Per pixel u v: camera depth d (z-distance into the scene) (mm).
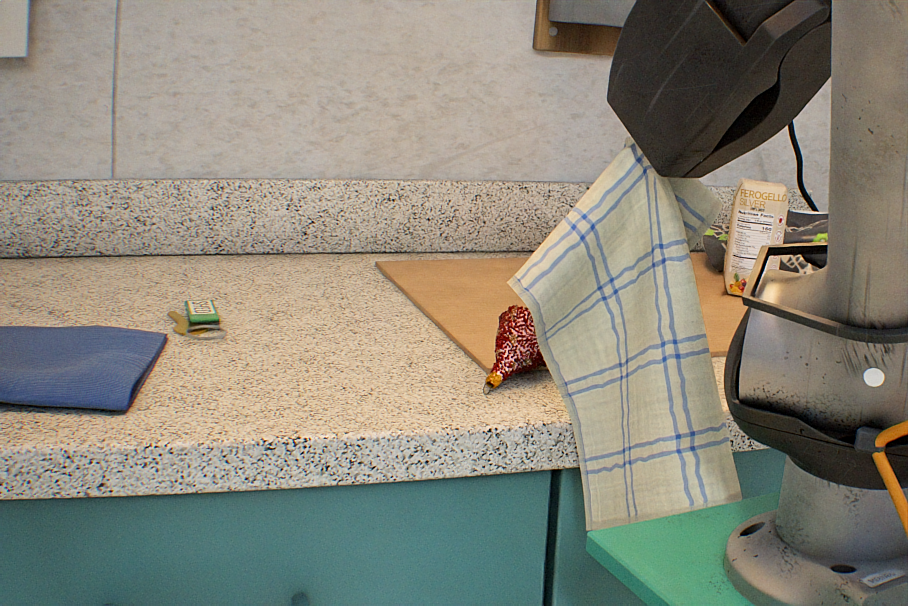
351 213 965
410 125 985
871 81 326
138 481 521
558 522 667
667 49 512
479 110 1010
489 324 784
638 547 483
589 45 1023
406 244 996
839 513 433
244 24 892
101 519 537
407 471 588
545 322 570
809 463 437
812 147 1183
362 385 644
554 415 631
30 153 835
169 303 763
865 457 425
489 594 658
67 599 538
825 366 419
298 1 908
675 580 456
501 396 653
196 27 874
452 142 1008
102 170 869
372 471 579
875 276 383
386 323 775
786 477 456
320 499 593
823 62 505
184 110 889
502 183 1022
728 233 950
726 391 455
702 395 554
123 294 771
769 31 470
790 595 429
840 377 417
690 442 551
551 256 554
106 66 847
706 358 560
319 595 607
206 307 733
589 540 493
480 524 642
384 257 974
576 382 613
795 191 1167
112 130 865
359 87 955
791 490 450
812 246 443
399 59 964
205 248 913
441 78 986
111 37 842
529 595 671
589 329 599
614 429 598
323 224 956
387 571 623
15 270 800
